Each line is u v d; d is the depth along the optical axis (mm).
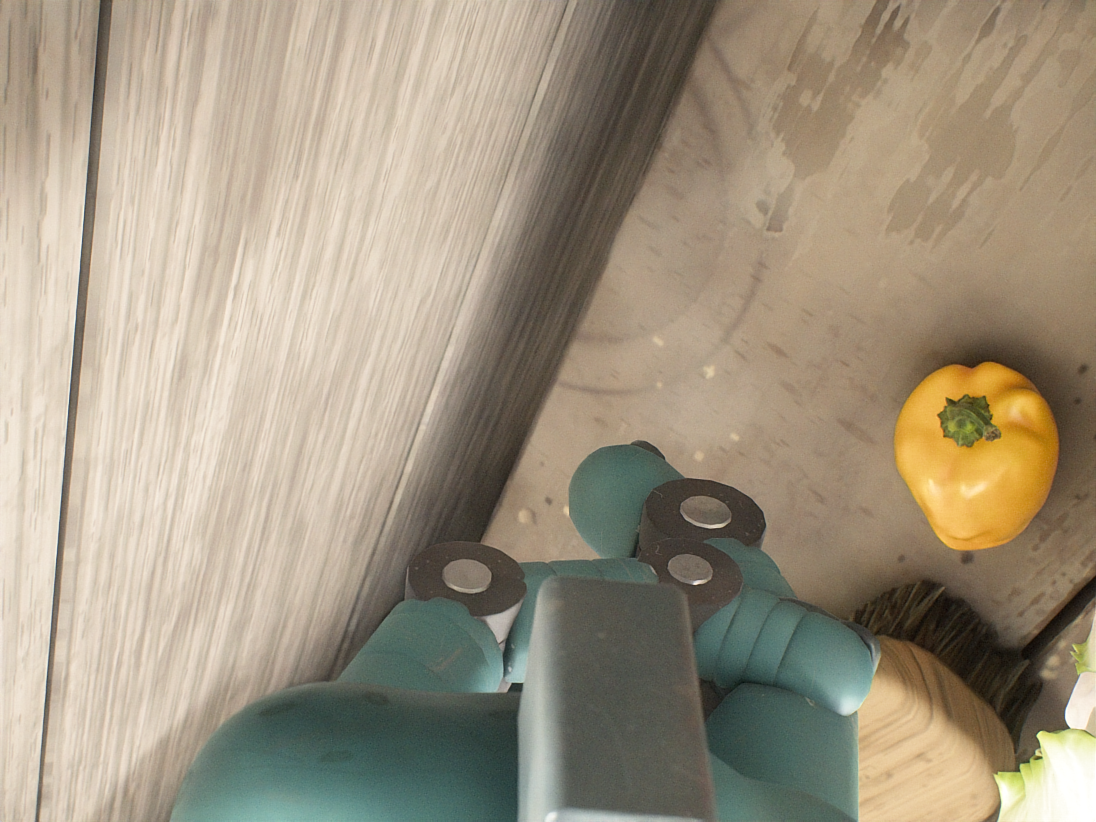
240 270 327
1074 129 357
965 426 385
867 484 451
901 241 399
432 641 216
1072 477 411
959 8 356
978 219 383
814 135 395
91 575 359
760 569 254
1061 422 403
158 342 314
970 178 378
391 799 156
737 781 170
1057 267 379
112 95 246
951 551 448
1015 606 446
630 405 485
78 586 357
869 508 456
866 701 433
